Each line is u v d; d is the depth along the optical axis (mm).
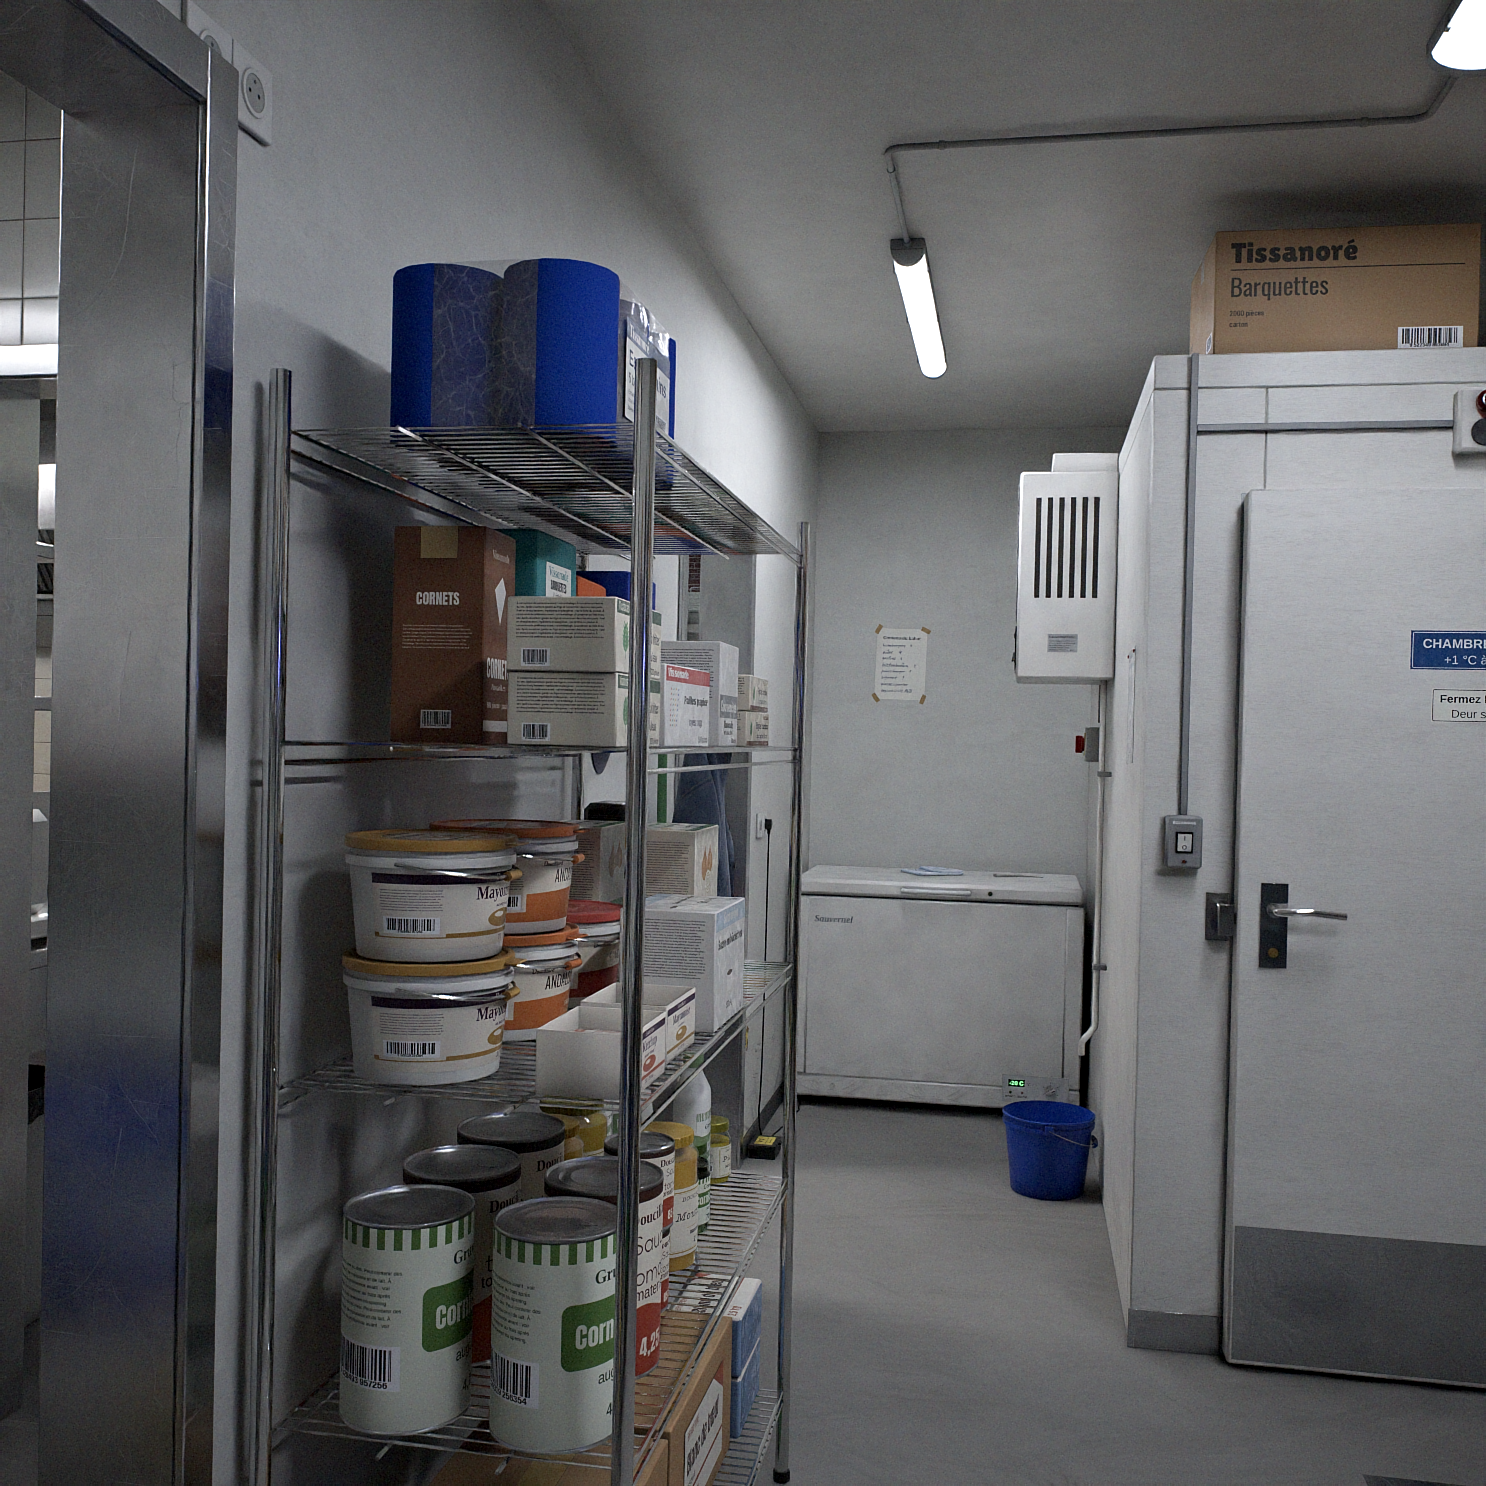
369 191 1899
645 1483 1896
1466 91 2817
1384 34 2601
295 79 1702
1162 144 3097
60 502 1533
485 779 2364
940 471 5972
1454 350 3183
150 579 1514
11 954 2848
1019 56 2715
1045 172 3263
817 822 6077
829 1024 5403
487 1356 1843
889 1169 4660
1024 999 5267
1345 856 3149
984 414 5674
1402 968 3129
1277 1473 2757
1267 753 3178
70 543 1531
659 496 2054
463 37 2198
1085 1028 5630
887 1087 5363
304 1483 1808
